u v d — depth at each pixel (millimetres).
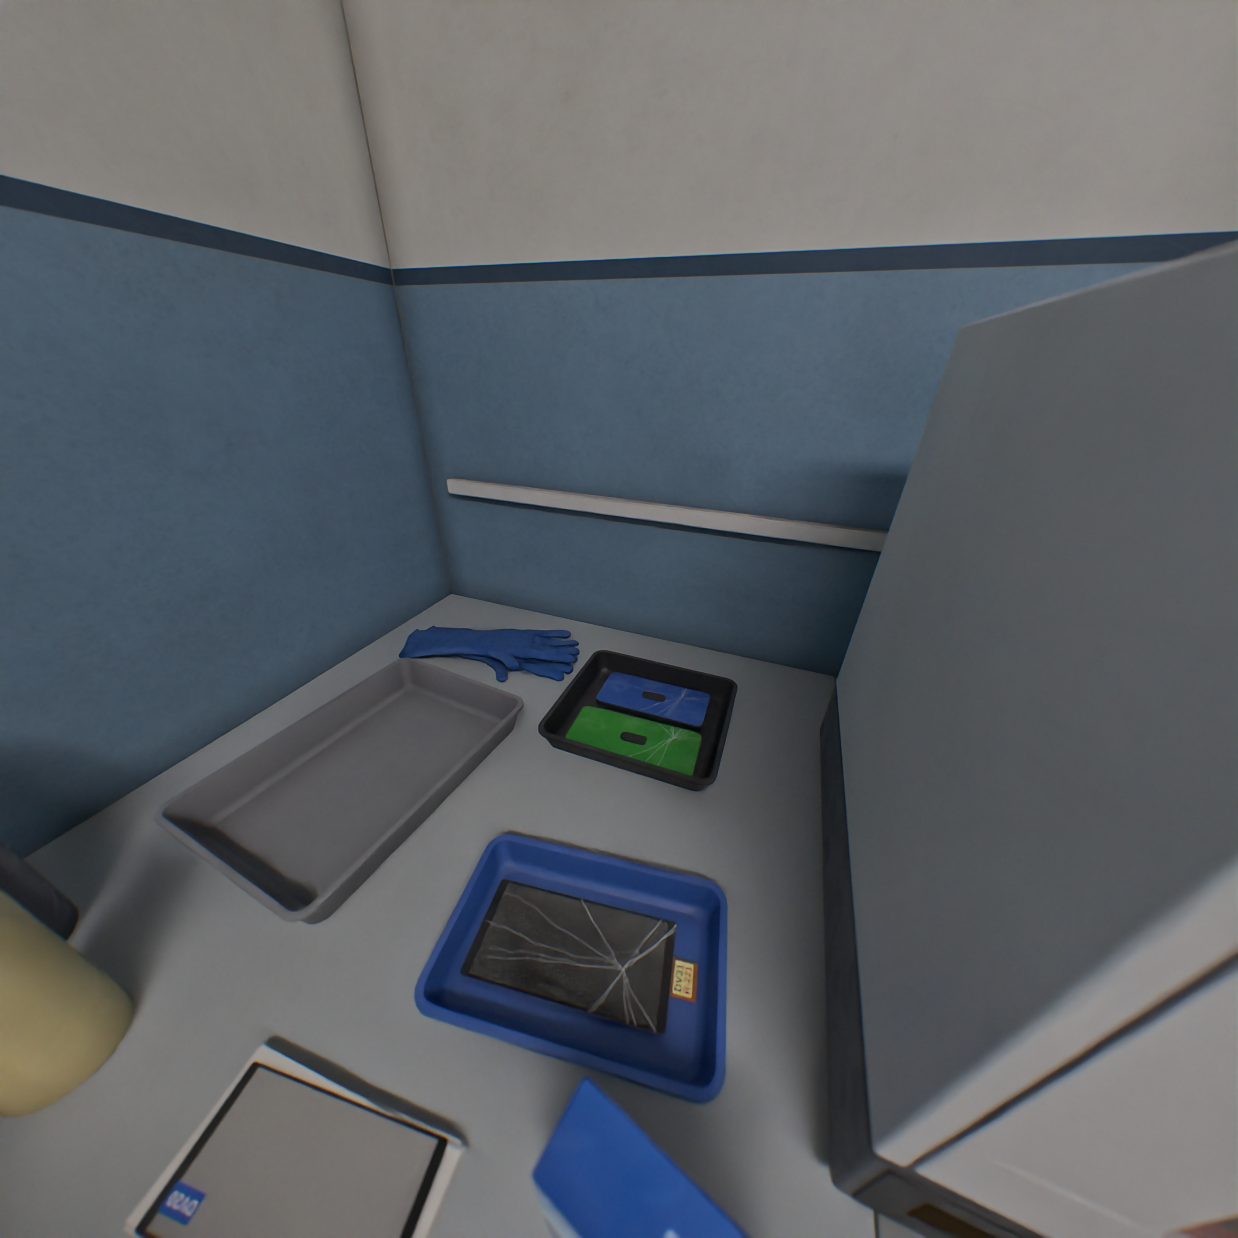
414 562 811
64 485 399
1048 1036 134
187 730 528
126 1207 251
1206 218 384
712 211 497
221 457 505
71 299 382
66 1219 247
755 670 715
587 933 373
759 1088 299
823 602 660
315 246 551
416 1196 248
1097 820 128
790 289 504
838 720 483
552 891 400
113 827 451
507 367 661
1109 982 117
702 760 544
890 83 410
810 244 481
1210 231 387
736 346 548
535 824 466
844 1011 286
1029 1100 153
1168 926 104
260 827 452
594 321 591
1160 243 399
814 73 424
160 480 460
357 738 561
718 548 677
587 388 634
